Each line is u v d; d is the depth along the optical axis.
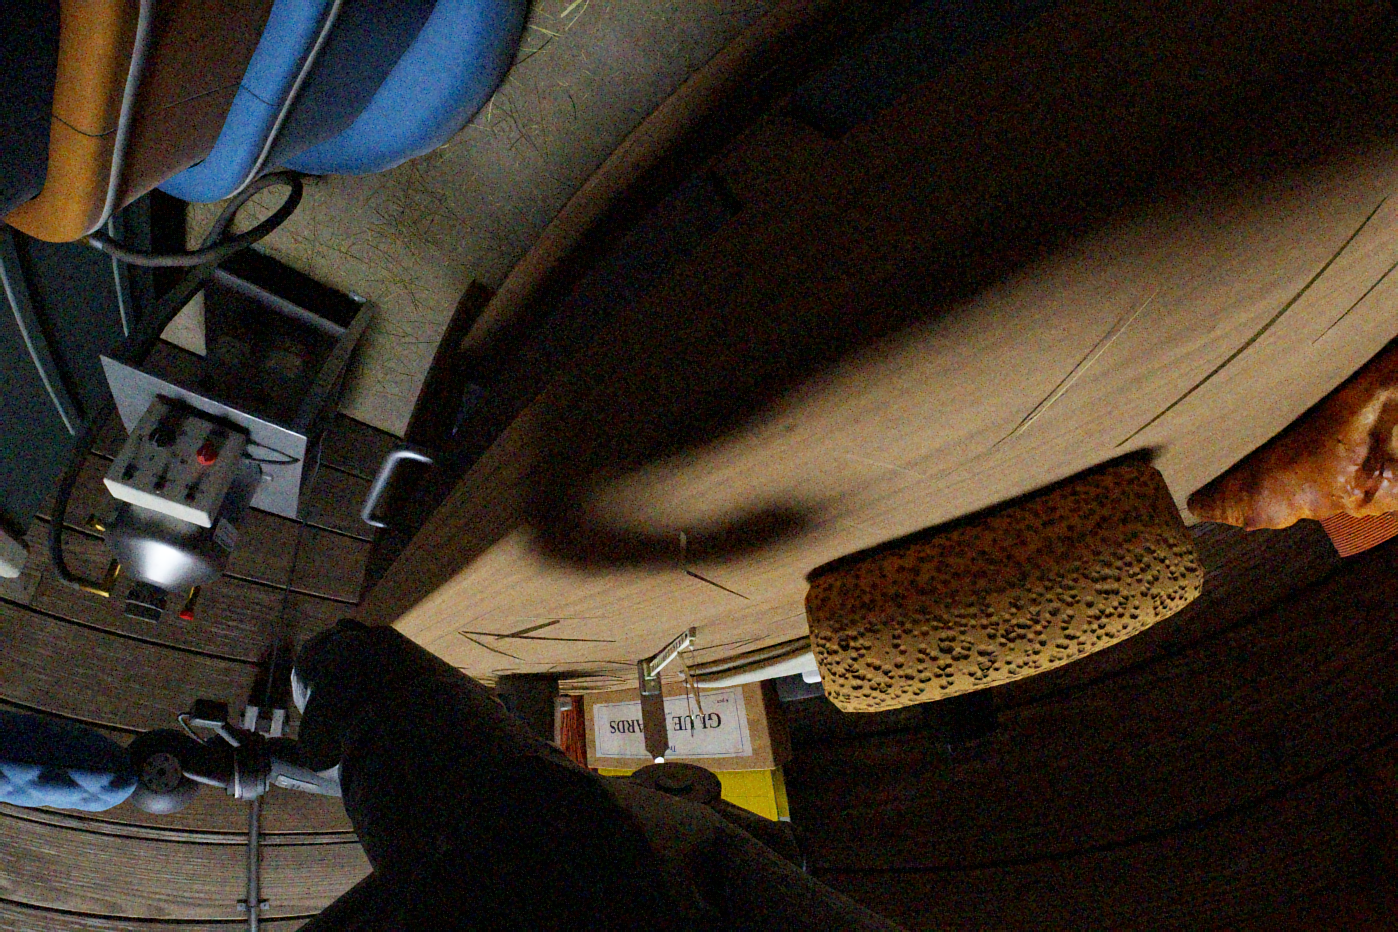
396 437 1.196
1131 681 0.277
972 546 0.078
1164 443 0.064
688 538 0.071
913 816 0.382
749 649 0.260
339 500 0.957
